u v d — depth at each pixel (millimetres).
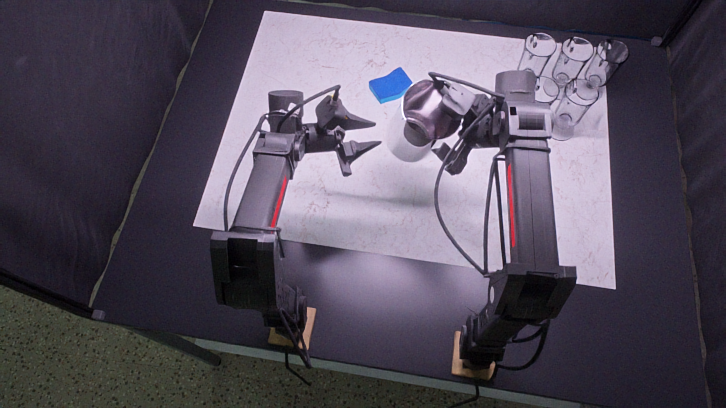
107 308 1072
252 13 1428
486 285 1079
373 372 1609
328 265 1105
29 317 1936
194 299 1077
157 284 1093
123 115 1102
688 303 1055
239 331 1047
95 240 1068
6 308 1952
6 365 1860
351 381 1816
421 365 1011
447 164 866
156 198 1182
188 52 1352
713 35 1144
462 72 1325
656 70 1317
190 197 1182
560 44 1359
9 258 839
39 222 891
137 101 1149
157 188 1194
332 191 1181
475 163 1207
